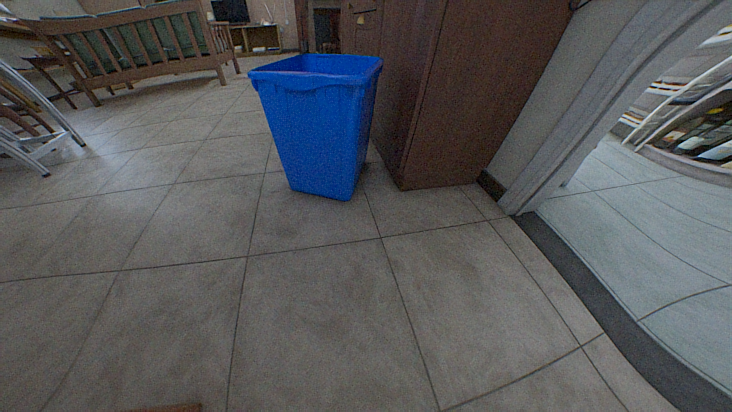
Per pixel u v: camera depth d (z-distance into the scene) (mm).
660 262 541
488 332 434
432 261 572
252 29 3733
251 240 617
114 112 1617
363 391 362
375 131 916
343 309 476
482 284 520
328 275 539
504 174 707
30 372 324
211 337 420
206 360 386
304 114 509
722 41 883
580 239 625
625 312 434
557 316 448
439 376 377
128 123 1371
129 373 348
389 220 683
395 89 643
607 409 303
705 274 506
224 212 699
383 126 822
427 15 408
